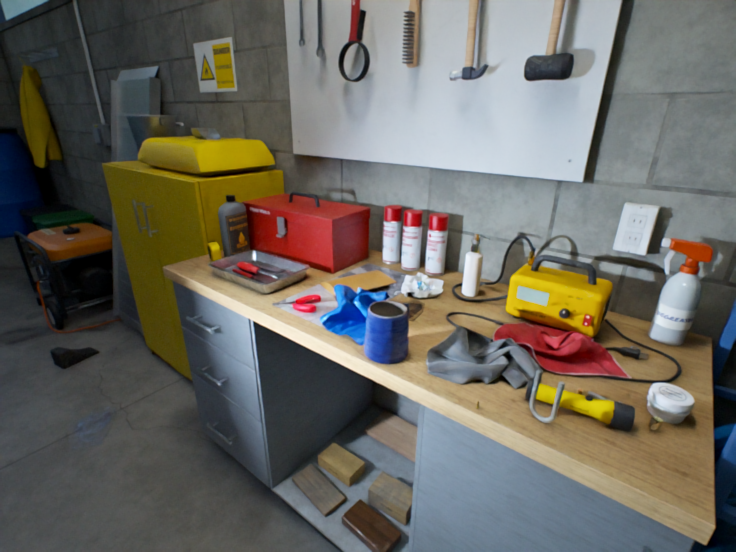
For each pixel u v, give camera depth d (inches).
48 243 101.58
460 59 43.71
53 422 73.43
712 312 37.52
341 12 51.18
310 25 54.82
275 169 70.41
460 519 33.48
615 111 37.49
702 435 26.39
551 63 36.20
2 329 104.28
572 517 26.58
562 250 44.31
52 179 153.57
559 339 34.27
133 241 78.33
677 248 34.52
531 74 37.56
